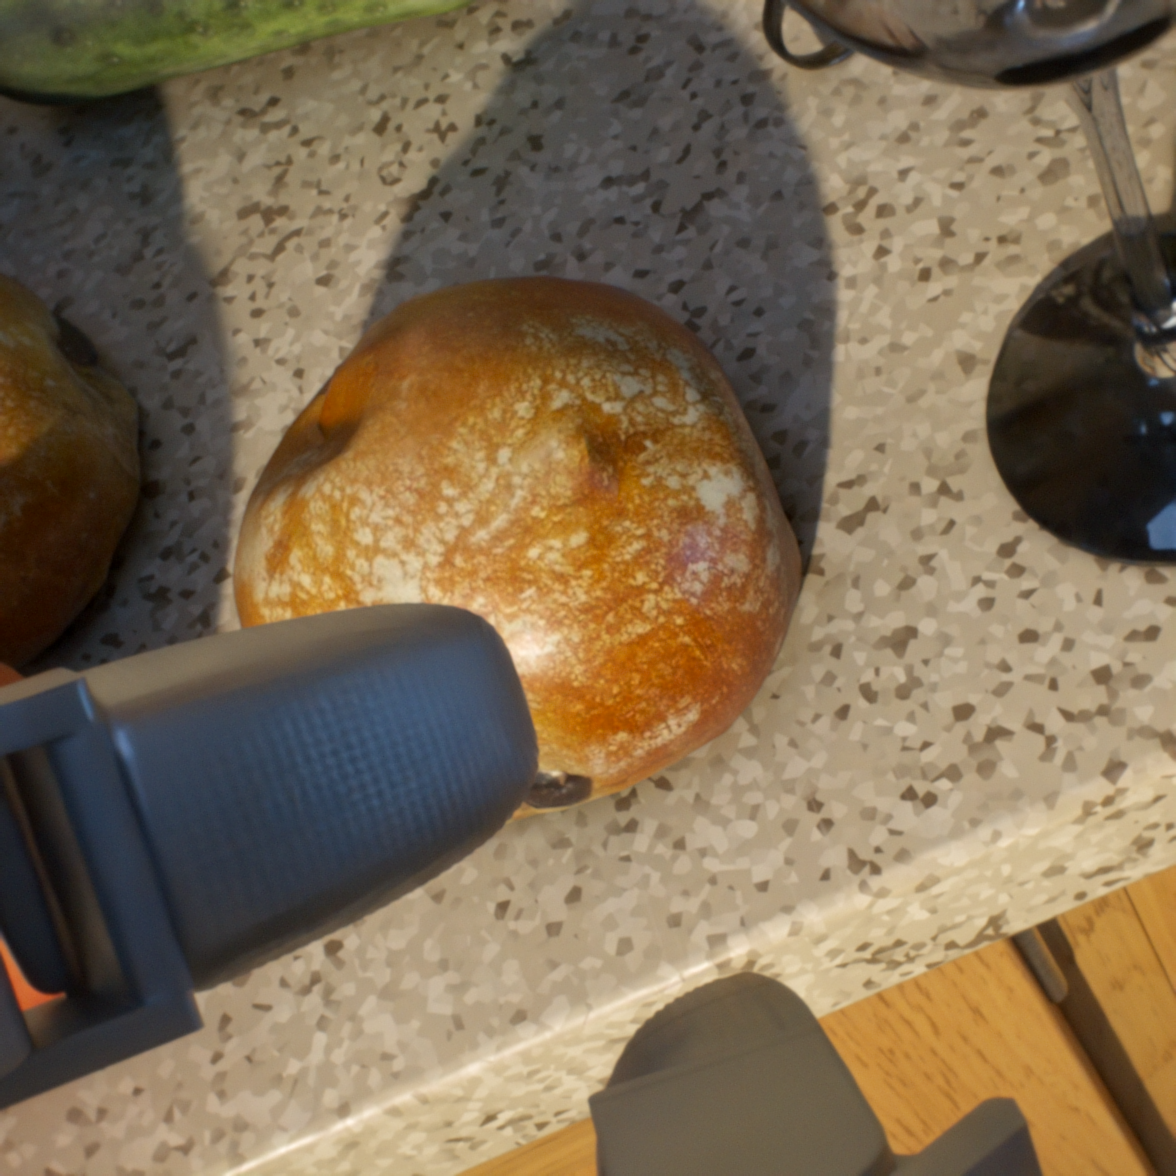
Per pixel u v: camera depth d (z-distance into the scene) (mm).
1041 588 431
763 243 491
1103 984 590
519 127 531
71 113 585
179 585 502
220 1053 444
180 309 540
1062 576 431
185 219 554
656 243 501
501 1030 427
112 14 538
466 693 184
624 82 526
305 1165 436
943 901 423
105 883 173
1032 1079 570
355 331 519
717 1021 154
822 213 490
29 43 546
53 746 172
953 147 486
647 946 425
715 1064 142
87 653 502
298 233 539
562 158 522
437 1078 427
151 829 172
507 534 406
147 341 539
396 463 413
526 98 534
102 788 172
